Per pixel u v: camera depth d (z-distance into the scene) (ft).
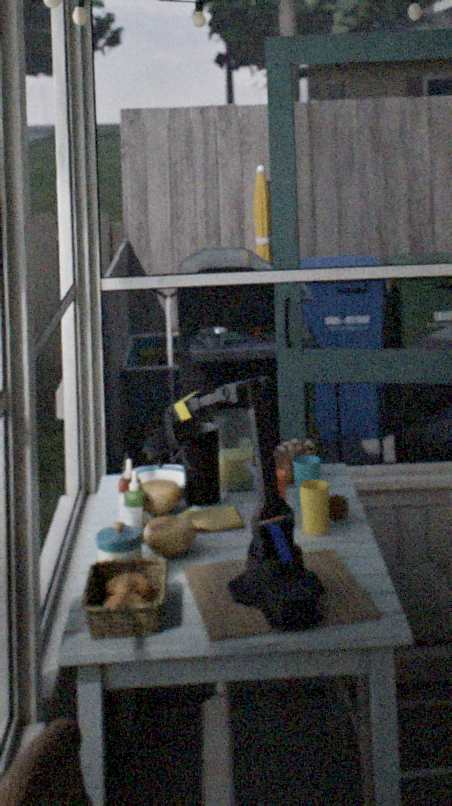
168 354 19.134
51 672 8.496
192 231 22.277
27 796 5.286
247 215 22.322
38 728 7.781
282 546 8.541
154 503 10.204
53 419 22.151
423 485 12.246
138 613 8.055
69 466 12.154
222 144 22.313
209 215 22.293
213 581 8.844
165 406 19.318
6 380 7.763
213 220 22.295
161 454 9.752
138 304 22.225
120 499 10.024
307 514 9.737
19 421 7.862
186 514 10.285
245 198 22.323
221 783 10.699
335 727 11.302
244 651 7.934
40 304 22.157
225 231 22.303
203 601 8.512
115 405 18.016
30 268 8.065
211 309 15.550
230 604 8.446
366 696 9.829
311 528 9.725
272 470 8.721
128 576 8.590
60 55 12.183
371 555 9.300
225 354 14.456
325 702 11.970
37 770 5.499
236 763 10.990
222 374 15.550
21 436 7.862
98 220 12.322
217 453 10.554
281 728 11.532
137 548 9.115
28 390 7.868
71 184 12.059
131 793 10.616
